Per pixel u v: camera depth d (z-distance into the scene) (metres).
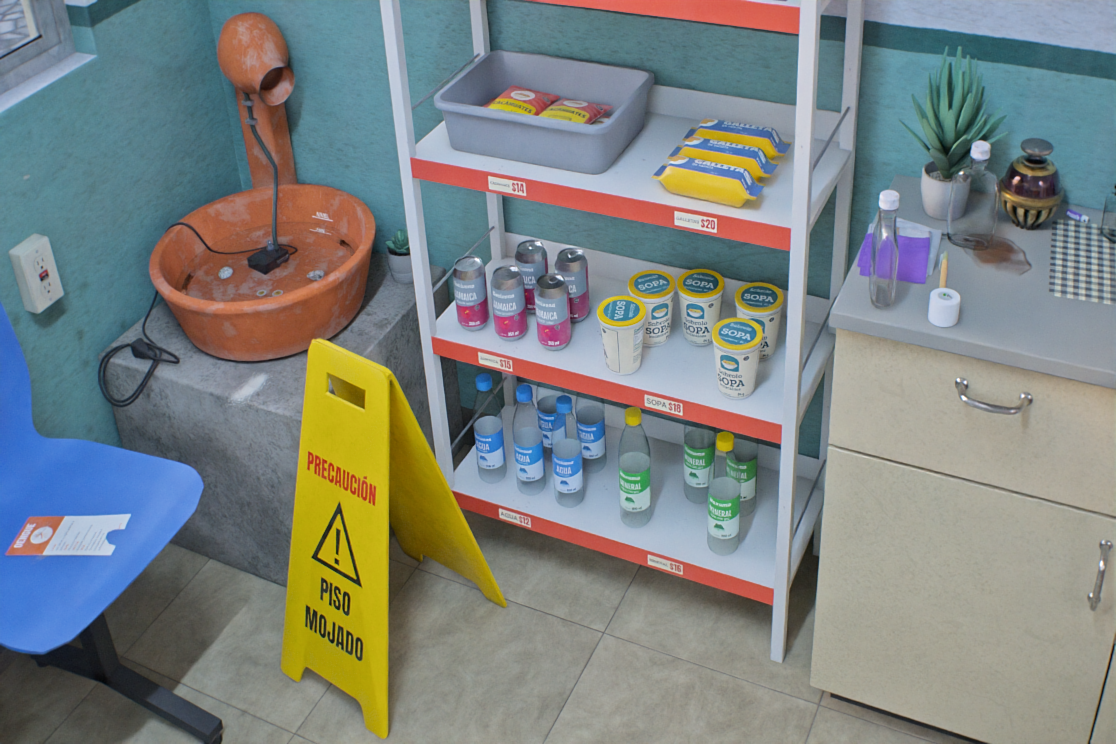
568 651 2.451
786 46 2.149
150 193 2.651
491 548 2.700
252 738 2.320
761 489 2.543
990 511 1.890
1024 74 1.982
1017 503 1.861
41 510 2.187
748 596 2.346
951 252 1.943
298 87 2.706
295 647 2.402
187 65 2.686
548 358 2.334
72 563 2.053
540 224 2.578
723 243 2.397
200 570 2.696
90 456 2.279
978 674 2.051
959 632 2.028
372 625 2.252
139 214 2.631
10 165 2.289
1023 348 1.727
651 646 2.448
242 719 2.358
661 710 2.320
